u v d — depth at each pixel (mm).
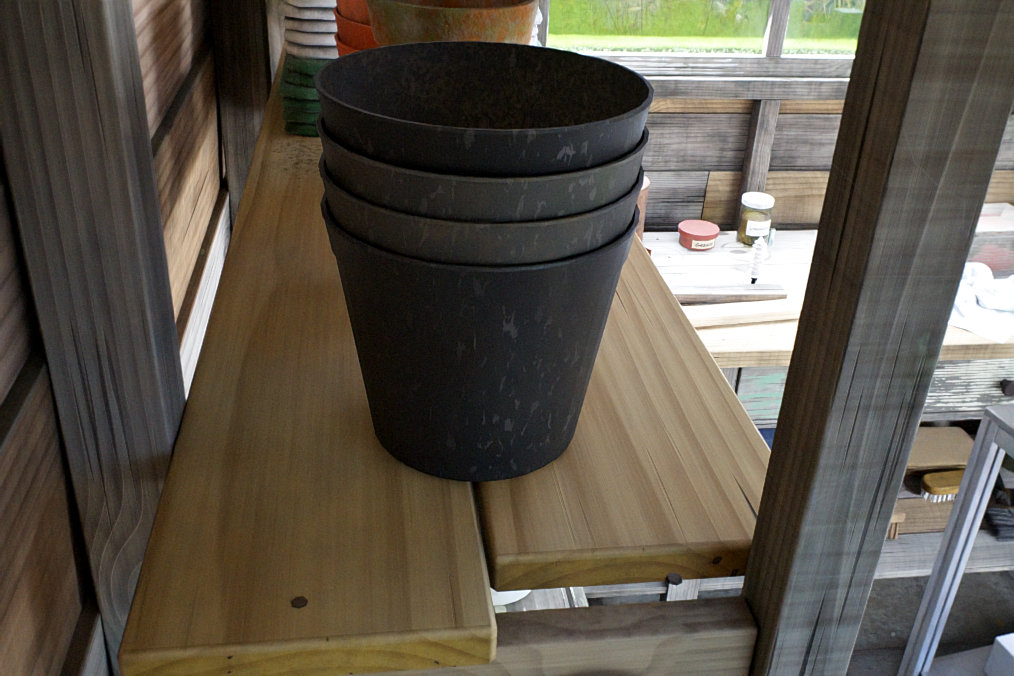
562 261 361
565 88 437
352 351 515
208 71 860
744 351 1851
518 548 387
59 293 393
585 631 378
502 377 387
